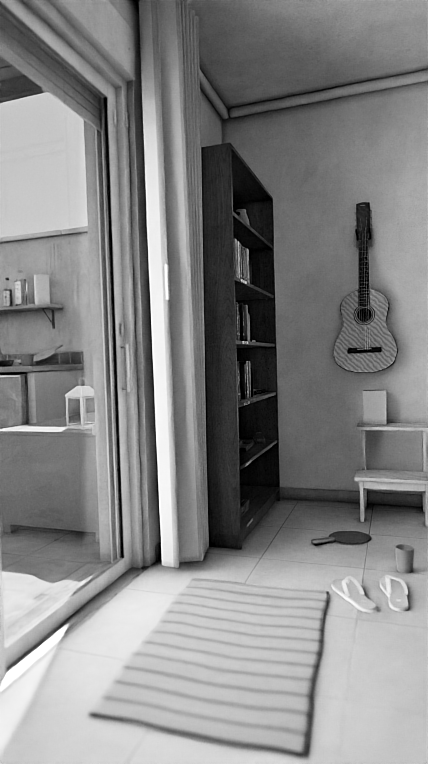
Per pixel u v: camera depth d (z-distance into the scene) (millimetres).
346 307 3067
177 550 2206
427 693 1392
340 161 3154
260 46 2678
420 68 2928
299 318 3284
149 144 2182
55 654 1631
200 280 2373
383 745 1211
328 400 3250
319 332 3247
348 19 2484
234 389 2455
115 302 2183
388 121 3054
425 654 1573
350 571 2196
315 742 1227
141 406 2286
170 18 2160
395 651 1594
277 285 3319
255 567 2267
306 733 1243
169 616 1832
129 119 2235
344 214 3162
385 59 2829
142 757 1196
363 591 2006
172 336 2229
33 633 1665
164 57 2174
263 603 1919
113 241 2173
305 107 3206
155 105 2165
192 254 2242
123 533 2226
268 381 3300
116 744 1239
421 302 3045
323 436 3272
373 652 1592
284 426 3350
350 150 3132
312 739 1237
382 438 3156
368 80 3039
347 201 3153
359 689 1417
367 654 1582
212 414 2498
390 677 1466
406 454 3115
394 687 1421
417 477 2774
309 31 2567
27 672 1540
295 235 3266
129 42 2169
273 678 1462
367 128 3094
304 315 3272
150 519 2324
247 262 2819
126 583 2141
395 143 3048
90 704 1387
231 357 2452
